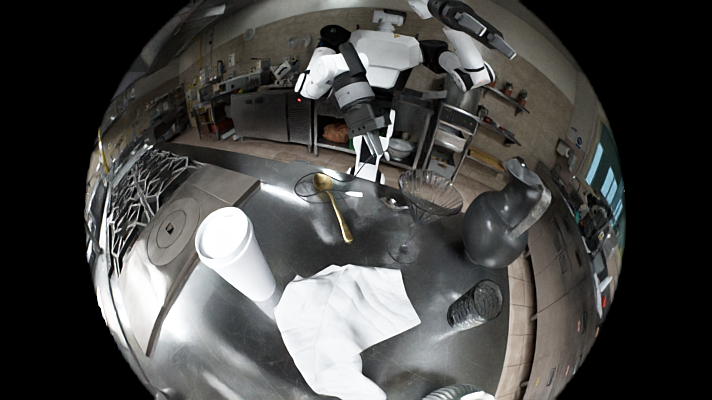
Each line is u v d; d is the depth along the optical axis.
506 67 1.030
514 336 0.871
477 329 0.275
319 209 0.467
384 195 0.524
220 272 0.189
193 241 0.342
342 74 0.338
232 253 0.178
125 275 0.174
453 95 1.314
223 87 1.868
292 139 2.205
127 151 1.305
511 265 1.386
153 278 0.234
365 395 0.189
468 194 2.082
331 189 0.489
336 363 0.229
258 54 1.884
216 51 1.759
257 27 1.435
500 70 1.116
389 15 0.352
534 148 1.523
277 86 1.726
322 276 0.326
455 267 0.382
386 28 0.405
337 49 0.525
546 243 1.057
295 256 0.372
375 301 0.320
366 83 0.349
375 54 0.478
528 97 1.119
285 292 0.273
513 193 0.253
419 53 0.475
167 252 0.299
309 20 1.370
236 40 1.612
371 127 0.380
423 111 1.451
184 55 1.627
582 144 0.639
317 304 0.288
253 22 1.333
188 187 0.474
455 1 0.091
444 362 0.235
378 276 0.340
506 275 0.364
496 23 0.576
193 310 0.239
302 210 0.459
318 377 0.212
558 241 0.867
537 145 1.463
